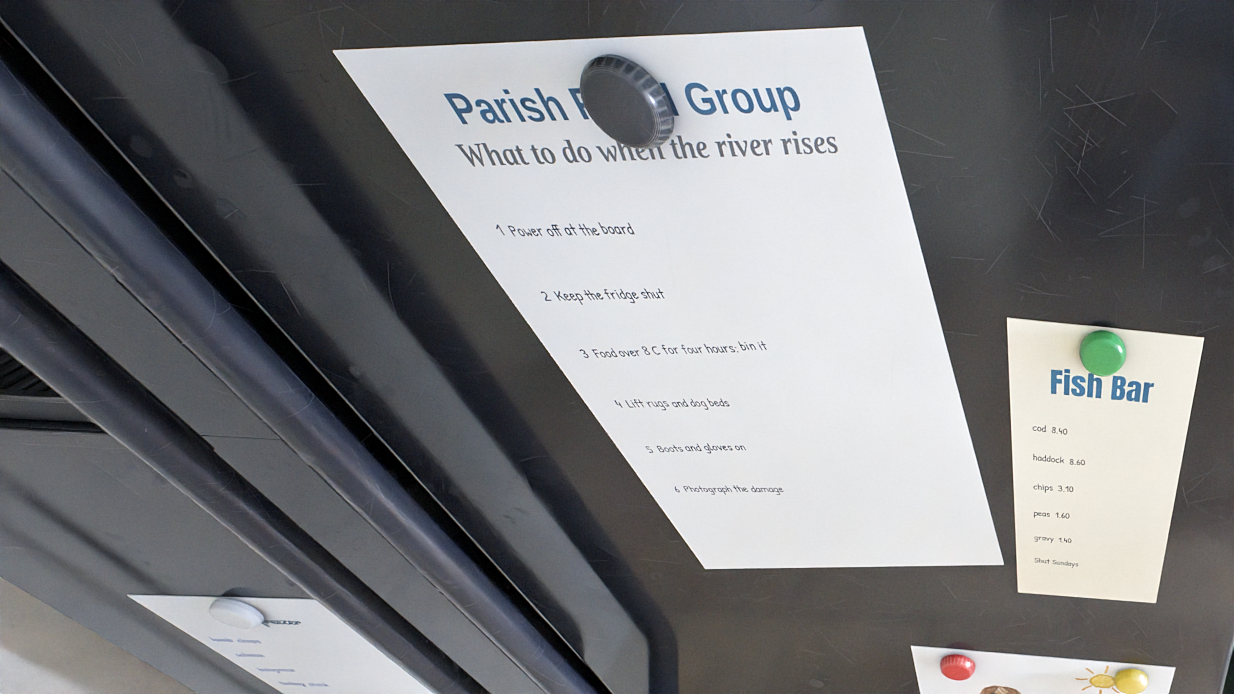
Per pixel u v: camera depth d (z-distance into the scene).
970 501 0.453
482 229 0.332
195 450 0.373
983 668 0.591
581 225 0.330
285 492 0.458
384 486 0.388
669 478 0.443
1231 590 0.515
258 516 0.402
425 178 0.316
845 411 0.404
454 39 0.279
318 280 0.352
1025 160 0.308
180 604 0.545
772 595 0.527
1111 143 0.303
